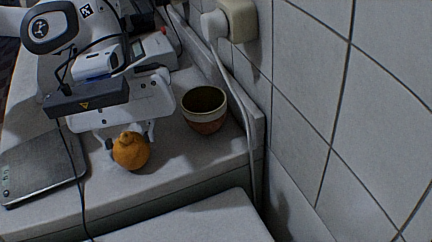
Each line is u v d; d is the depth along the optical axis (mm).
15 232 509
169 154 625
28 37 450
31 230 522
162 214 633
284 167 569
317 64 368
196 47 785
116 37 502
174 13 930
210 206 587
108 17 488
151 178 586
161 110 552
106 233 606
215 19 471
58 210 544
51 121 738
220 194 607
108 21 491
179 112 713
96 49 490
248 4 463
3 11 514
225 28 476
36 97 807
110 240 548
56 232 552
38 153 634
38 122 741
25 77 919
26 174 591
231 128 661
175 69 829
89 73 458
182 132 666
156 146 644
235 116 672
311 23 350
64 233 561
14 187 566
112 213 575
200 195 641
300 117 454
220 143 634
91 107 421
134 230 561
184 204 639
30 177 585
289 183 568
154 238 546
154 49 801
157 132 674
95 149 654
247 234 536
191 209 586
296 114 463
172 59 807
